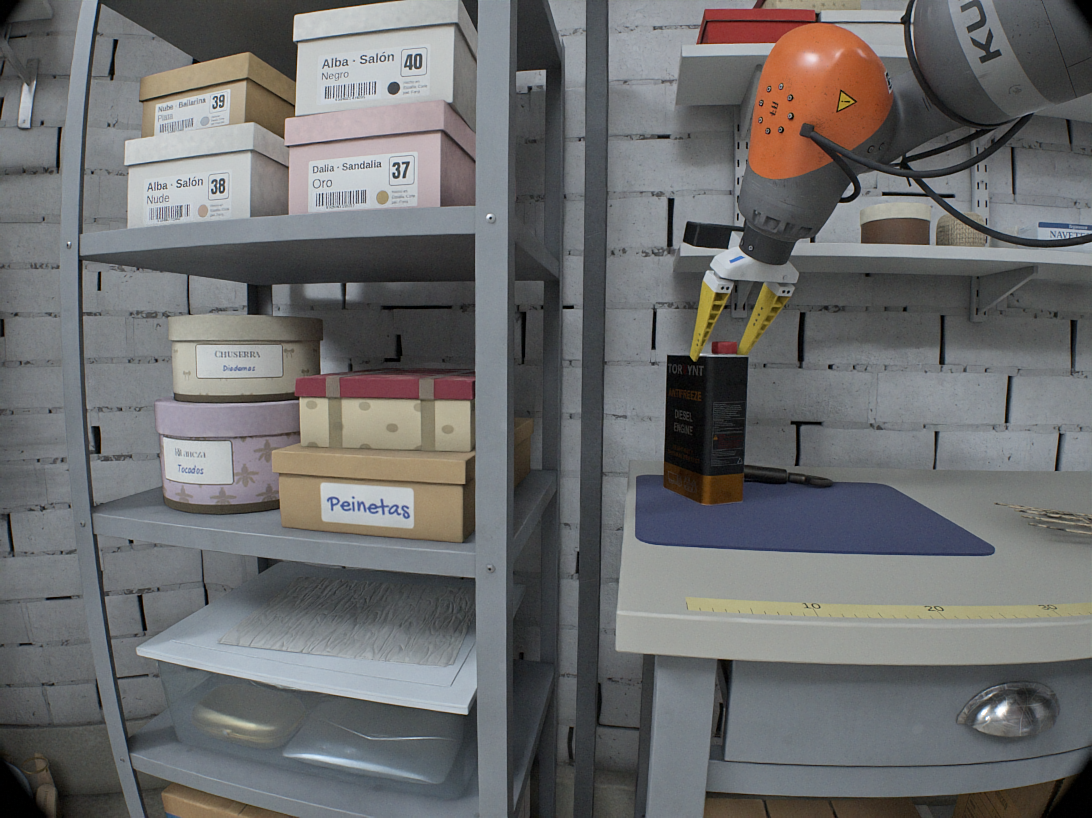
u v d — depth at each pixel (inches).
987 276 35.80
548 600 41.92
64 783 43.71
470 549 24.94
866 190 38.18
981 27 13.54
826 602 17.49
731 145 39.44
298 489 26.93
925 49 15.41
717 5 38.70
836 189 21.70
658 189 40.52
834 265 35.21
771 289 26.89
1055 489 30.57
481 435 23.94
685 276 40.73
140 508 29.39
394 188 25.26
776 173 21.74
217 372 29.05
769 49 31.20
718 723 43.81
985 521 25.19
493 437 23.86
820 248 31.70
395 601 37.23
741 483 28.75
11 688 42.14
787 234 23.11
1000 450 37.97
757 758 18.55
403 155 25.05
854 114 19.34
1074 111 33.08
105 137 43.31
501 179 22.94
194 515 28.68
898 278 38.27
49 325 42.72
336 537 26.18
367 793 28.31
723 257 25.36
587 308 30.41
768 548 22.19
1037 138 35.73
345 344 45.34
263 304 43.82
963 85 14.97
